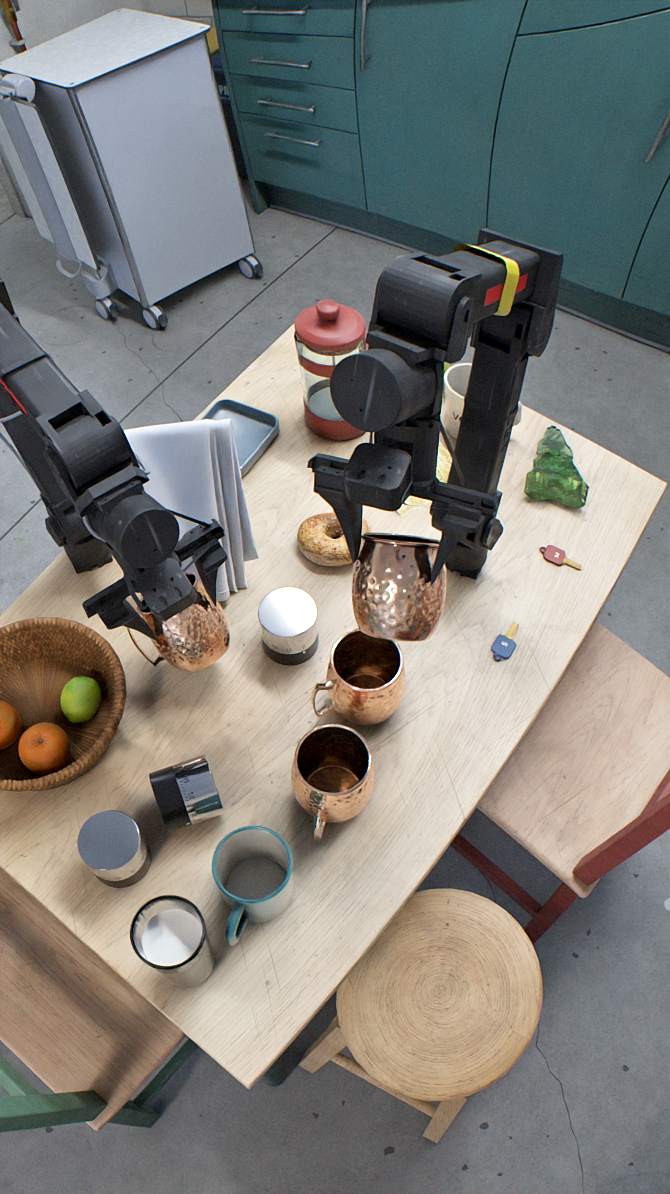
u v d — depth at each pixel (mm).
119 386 2355
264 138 2185
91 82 1681
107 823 955
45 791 1073
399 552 716
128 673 1101
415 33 1580
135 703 1080
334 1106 1452
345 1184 1385
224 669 1057
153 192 2021
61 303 2611
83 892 1004
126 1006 1218
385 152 1914
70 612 1169
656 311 1736
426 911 1125
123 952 959
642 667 1125
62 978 1266
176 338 2369
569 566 945
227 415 1216
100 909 989
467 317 551
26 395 806
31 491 2291
